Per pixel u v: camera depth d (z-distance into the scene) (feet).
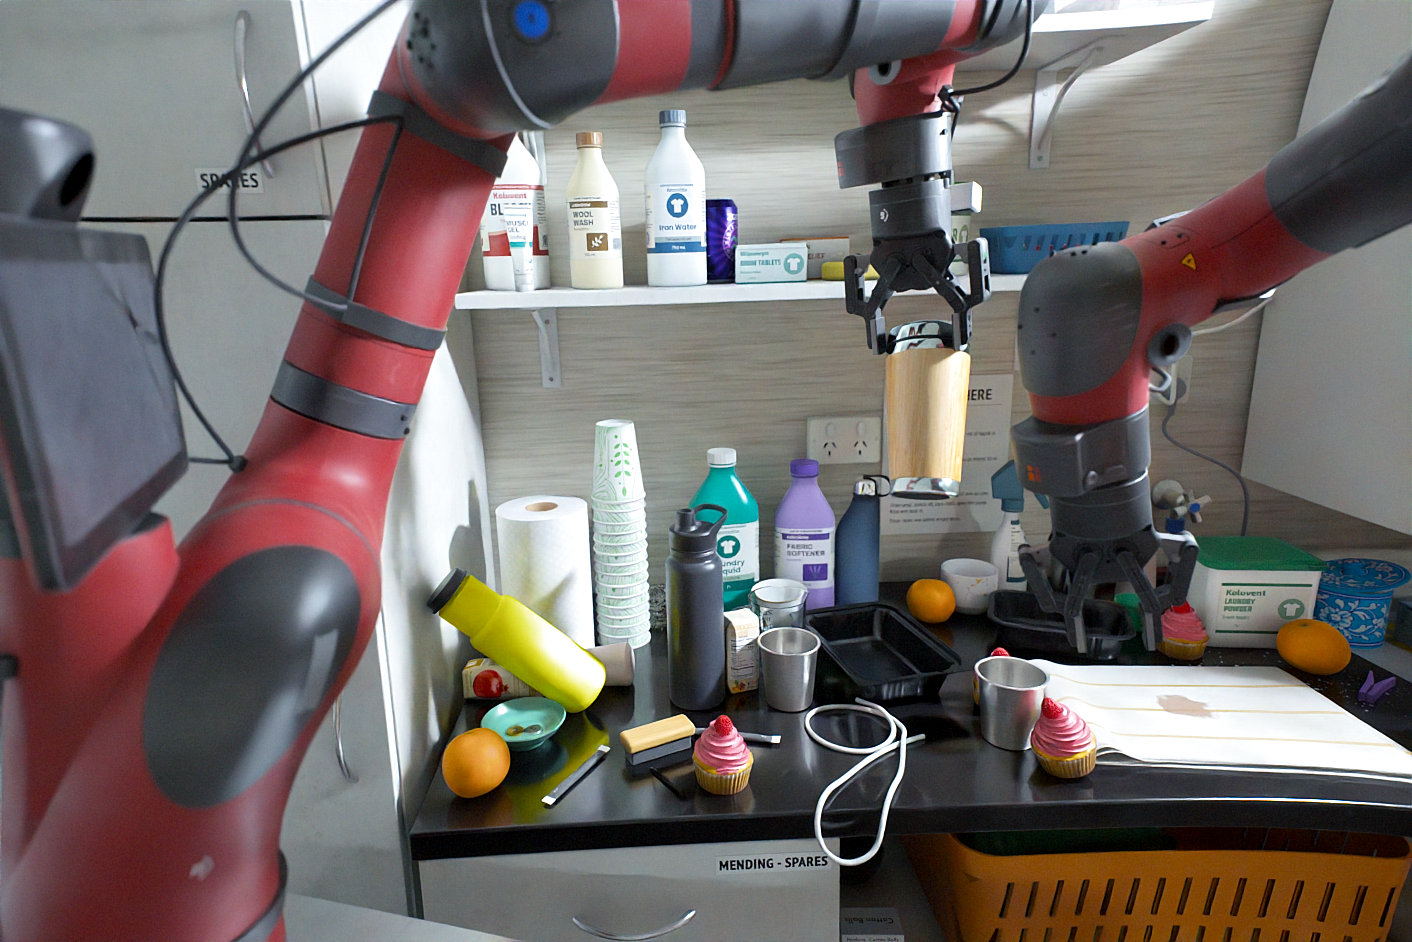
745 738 3.321
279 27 2.396
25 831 1.601
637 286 4.148
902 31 1.994
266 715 1.591
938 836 3.654
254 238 2.524
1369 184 1.864
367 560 1.910
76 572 1.329
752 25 1.806
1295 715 3.427
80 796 1.557
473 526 4.276
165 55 2.404
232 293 2.559
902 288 2.809
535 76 1.681
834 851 2.973
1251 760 3.128
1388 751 3.216
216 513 1.882
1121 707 3.487
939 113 2.569
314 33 2.504
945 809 2.931
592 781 3.112
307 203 2.506
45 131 1.423
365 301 2.133
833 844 2.966
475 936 2.331
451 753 2.992
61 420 1.337
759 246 3.918
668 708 3.579
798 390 4.592
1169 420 4.713
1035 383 2.214
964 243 2.677
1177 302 2.136
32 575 1.258
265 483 2.054
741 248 3.923
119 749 1.544
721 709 3.560
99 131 2.445
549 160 4.263
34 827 1.597
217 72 2.417
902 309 4.509
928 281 2.733
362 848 3.027
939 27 2.038
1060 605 2.506
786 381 4.577
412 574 3.222
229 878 1.659
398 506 3.079
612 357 4.509
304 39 2.446
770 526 4.774
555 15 1.635
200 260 2.534
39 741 1.568
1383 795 3.021
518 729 3.382
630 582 4.041
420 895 3.229
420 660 3.297
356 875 3.052
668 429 4.616
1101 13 3.506
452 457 3.895
